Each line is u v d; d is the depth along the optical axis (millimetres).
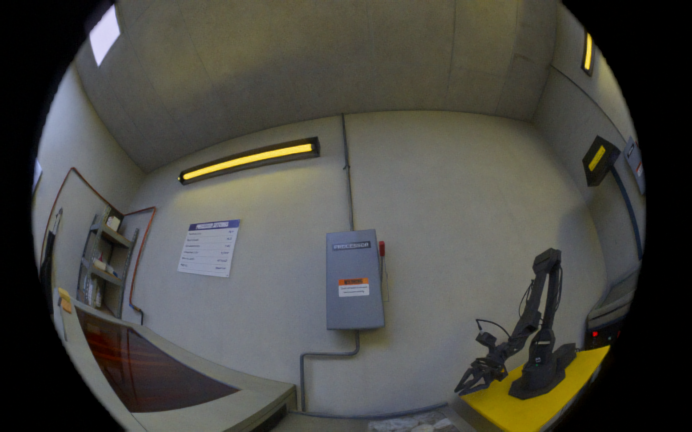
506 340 448
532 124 1148
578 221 572
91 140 644
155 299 743
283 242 861
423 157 1030
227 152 1383
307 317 666
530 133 1081
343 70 1069
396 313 629
